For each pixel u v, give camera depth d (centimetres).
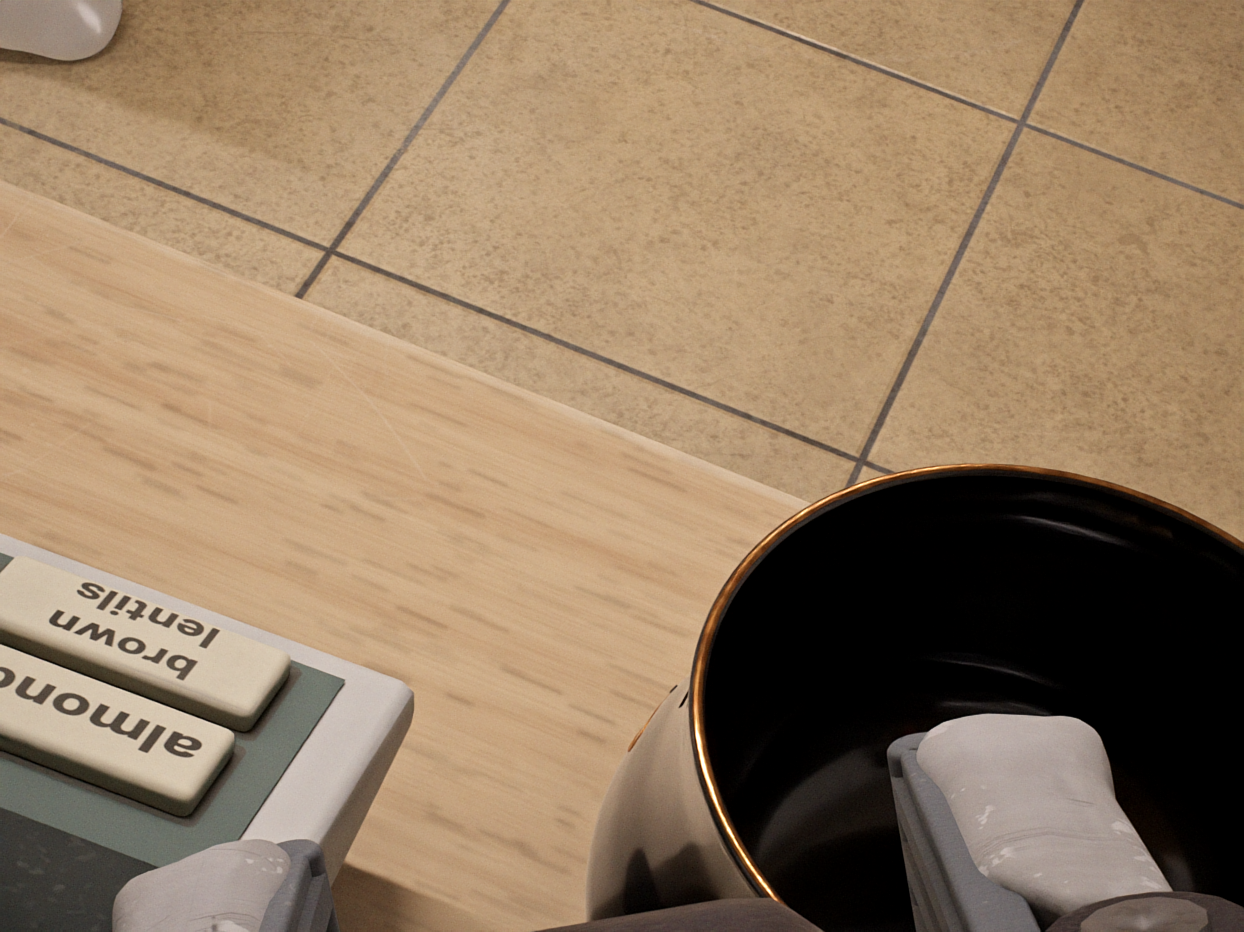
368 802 38.6
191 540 44.6
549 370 172.8
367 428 46.6
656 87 190.5
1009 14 201.1
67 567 39.9
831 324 179.0
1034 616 41.3
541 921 41.2
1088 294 184.2
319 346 47.5
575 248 179.8
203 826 35.8
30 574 38.9
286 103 184.1
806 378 175.7
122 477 45.1
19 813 35.1
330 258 176.0
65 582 38.9
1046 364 179.6
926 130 191.9
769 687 41.7
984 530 39.4
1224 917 15.8
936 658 42.5
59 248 48.1
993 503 39.1
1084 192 190.4
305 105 184.3
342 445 46.3
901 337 179.2
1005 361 179.2
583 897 41.5
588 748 43.2
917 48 197.2
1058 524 39.3
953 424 175.1
